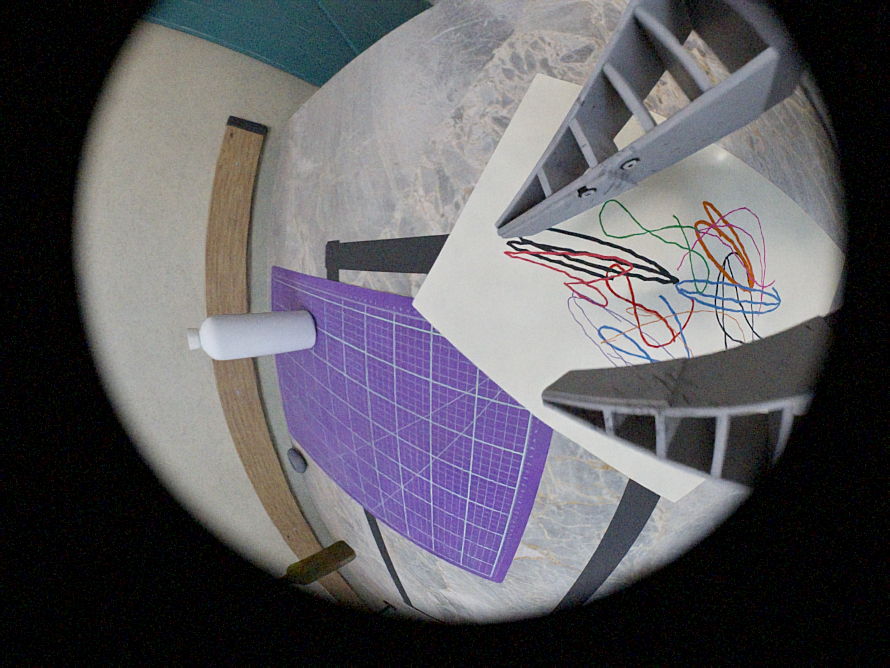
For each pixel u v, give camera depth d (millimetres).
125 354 184
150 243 294
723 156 112
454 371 208
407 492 224
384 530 250
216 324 217
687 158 128
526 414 169
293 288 399
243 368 448
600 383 54
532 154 193
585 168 67
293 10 522
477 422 190
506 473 167
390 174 280
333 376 313
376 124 309
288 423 439
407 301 244
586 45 171
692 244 124
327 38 660
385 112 302
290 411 423
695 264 122
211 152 434
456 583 158
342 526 333
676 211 132
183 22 231
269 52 491
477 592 136
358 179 315
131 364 191
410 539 214
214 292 423
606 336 150
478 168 219
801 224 70
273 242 492
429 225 242
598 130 55
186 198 382
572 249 171
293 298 398
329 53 676
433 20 281
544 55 192
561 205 56
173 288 339
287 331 298
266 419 471
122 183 220
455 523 182
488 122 218
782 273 79
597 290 158
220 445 323
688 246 126
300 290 381
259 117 547
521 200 67
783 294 77
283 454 470
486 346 195
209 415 334
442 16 273
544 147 188
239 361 444
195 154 395
